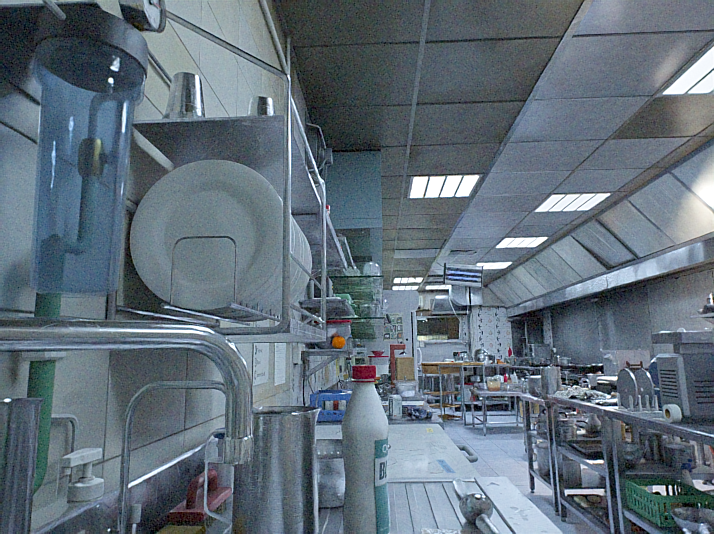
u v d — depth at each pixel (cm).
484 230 604.8
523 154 372.3
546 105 299.0
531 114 310.2
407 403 307.8
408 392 336.5
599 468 281.9
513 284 941.8
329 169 359.2
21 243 56.7
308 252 104.7
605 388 336.0
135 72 58.0
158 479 82.3
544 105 298.9
